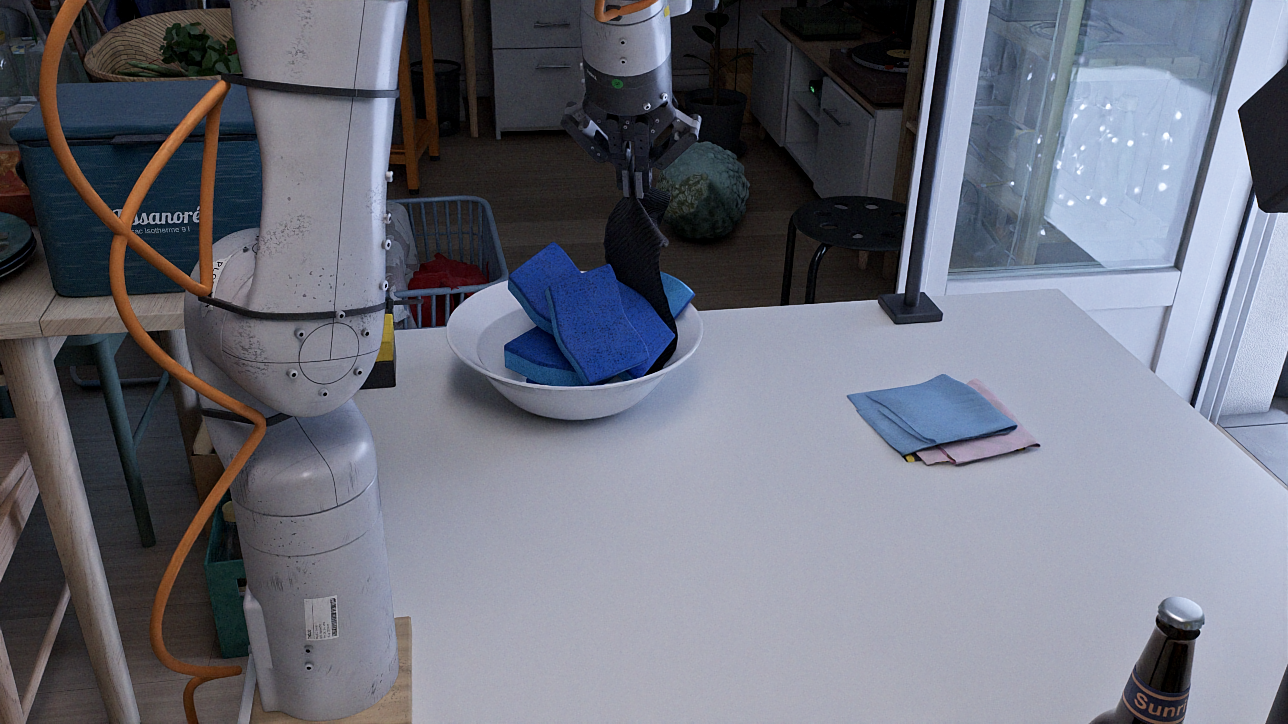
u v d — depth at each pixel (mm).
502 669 860
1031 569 974
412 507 1034
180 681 1902
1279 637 906
